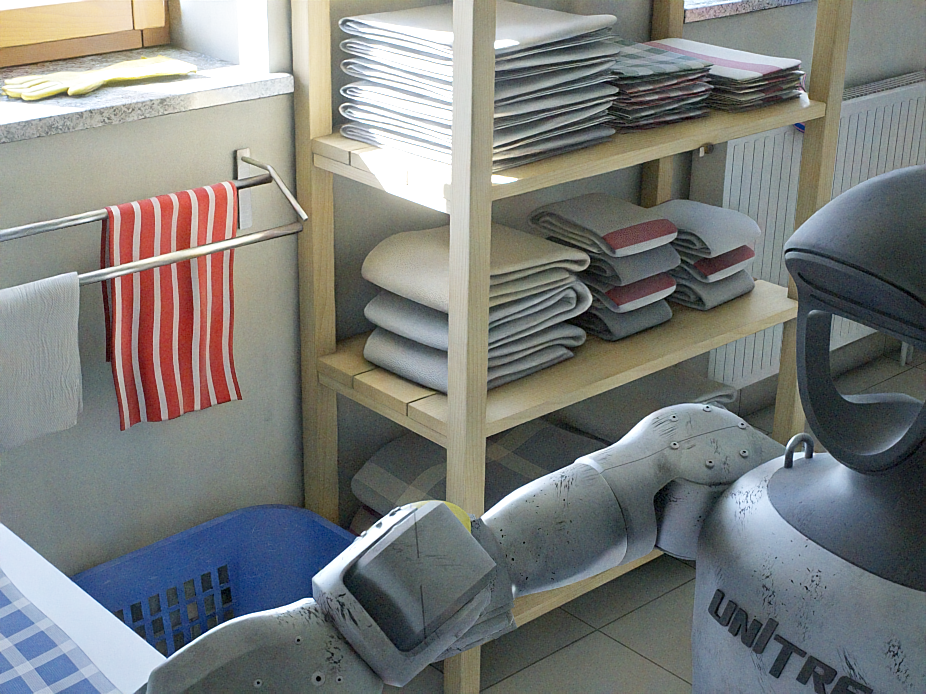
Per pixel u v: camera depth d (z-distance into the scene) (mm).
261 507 2581
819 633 793
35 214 2173
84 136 2189
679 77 2500
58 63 2413
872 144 3393
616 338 2625
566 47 2335
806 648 798
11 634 1095
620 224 2615
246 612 2597
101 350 2318
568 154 2337
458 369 2264
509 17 2410
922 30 3607
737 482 875
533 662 2637
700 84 2555
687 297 2794
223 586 2556
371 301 2507
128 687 1040
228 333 2359
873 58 3502
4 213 2140
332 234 2490
